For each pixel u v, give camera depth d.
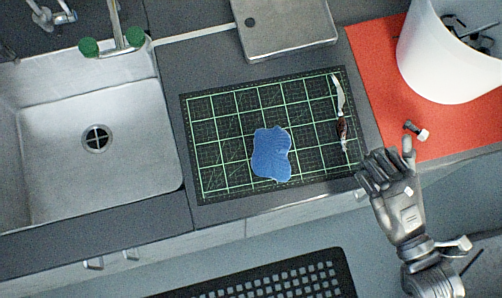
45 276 1.322
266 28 1.096
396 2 1.124
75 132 1.258
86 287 1.819
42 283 1.461
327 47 1.093
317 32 1.095
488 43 1.055
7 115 1.220
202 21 1.105
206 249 1.860
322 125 1.043
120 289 1.819
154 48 1.087
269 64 1.080
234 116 1.046
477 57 0.800
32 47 1.083
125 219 0.989
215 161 1.020
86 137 1.255
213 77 1.070
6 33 1.090
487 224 1.899
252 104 1.053
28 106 1.270
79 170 1.233
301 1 1.115
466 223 1.899
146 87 1.292
